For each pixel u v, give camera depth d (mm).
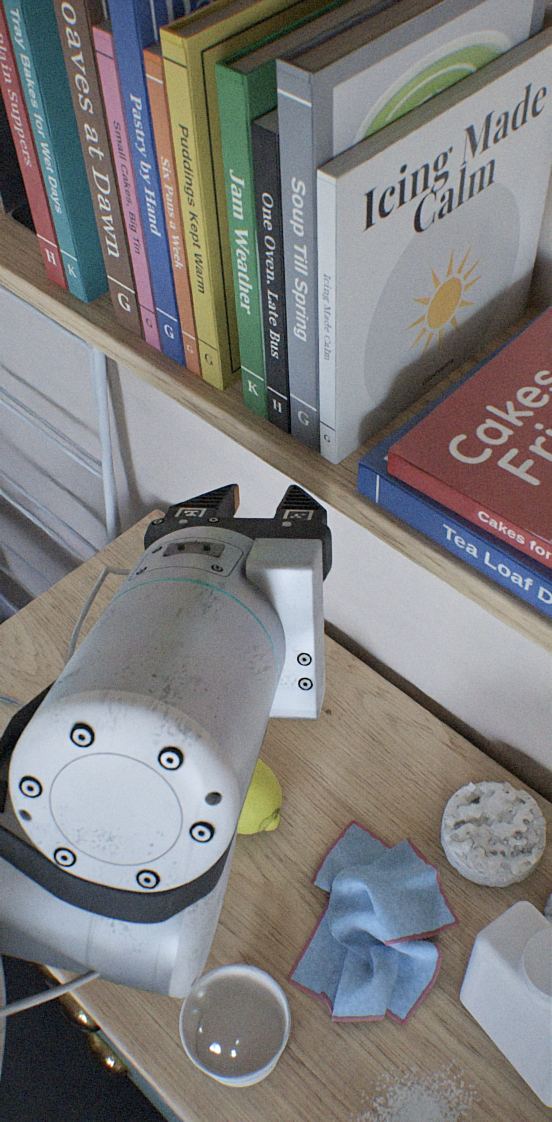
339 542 1125
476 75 551
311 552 553
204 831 435
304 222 530
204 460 1236
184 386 693
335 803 1103
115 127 597
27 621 1264
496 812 1055
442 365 675
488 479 572
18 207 826
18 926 494
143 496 1429
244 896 1045
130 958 492
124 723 422
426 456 584
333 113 491
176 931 485
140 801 434
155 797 432
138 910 464
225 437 1167
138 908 463
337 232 518
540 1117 914
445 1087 931
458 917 1024
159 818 436
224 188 588
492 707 1102
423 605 1079
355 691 1186
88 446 1463
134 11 528
